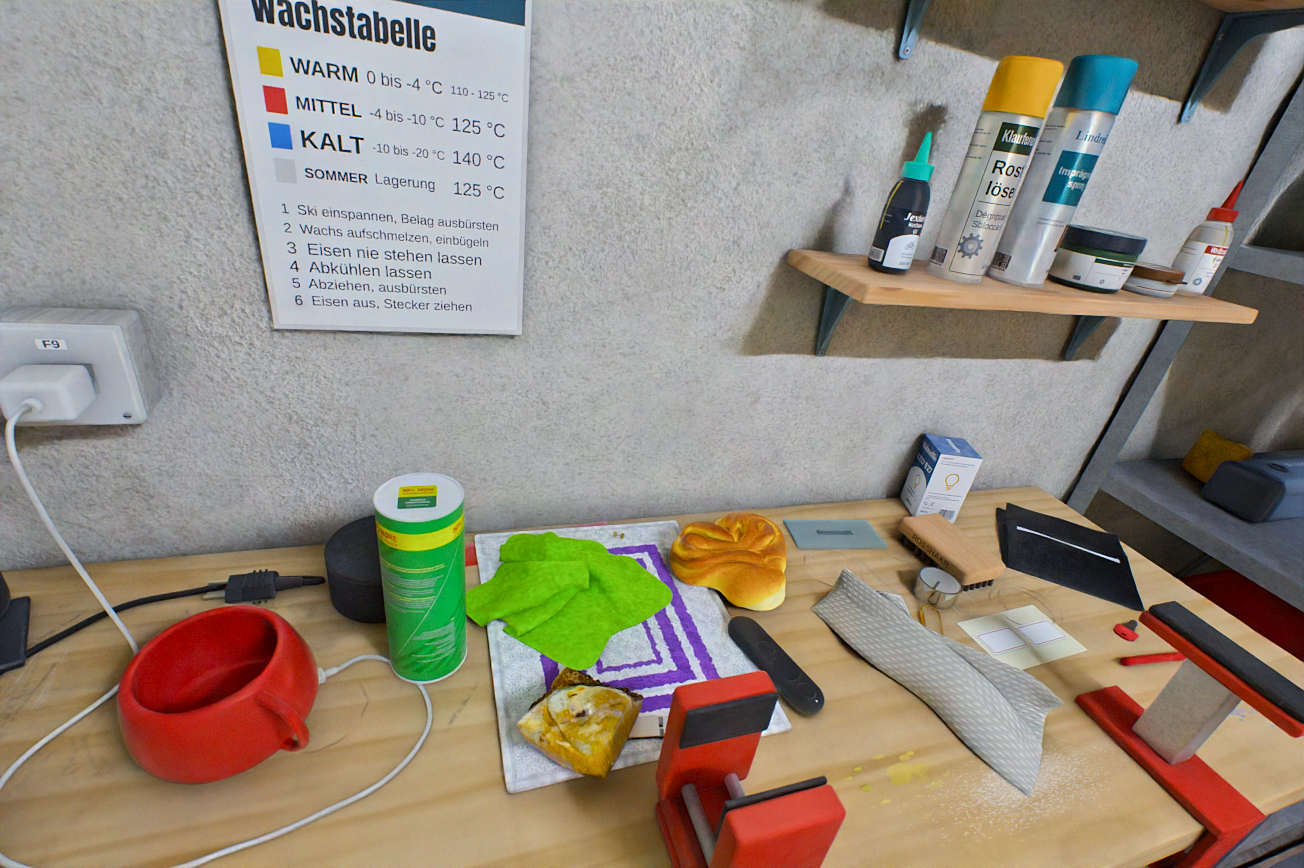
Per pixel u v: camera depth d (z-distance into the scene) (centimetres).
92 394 47.6
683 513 82.8
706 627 63.7
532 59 51.8
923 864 46.0
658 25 53.5
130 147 46.5
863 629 63.6
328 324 55.9
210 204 50.1
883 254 60.6
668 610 65.2
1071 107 59.4
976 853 47.3
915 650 60.1
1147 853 50.1
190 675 49.0
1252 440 122.1
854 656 63.7
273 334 55.9
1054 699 56.3
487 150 53.0
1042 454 102.9
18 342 45.6
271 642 50.6
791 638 64.7
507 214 56.1
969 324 82.7
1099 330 91.7
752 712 40.3
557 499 75.1
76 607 55.5
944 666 58.5
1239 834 52.4
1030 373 91.6
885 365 81.8
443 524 46.3
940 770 53.3
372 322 57.1
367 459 64.9
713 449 79.6
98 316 48.8
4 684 48.2
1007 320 85.0
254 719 42.5
